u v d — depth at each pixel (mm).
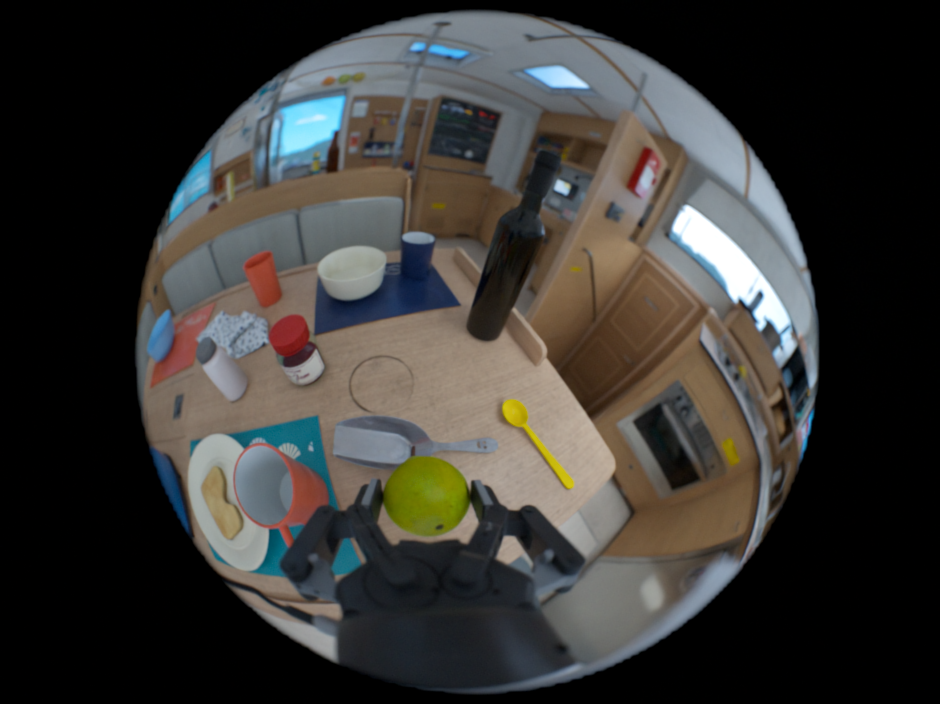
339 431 200
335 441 190
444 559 66
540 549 78
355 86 701
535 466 274
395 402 286
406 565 53
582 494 255
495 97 1280
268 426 193
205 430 130
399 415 276
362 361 312
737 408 381
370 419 220
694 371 564
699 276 1042
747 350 570
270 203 525
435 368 341
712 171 489
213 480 90
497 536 79
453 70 679
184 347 159
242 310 286
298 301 349
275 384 236
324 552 56
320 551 53
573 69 373
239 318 261
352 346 323
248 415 189
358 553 146
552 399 359
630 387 1674
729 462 377
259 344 253
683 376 614
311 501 130
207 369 129
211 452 114
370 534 69
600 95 564
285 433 199
